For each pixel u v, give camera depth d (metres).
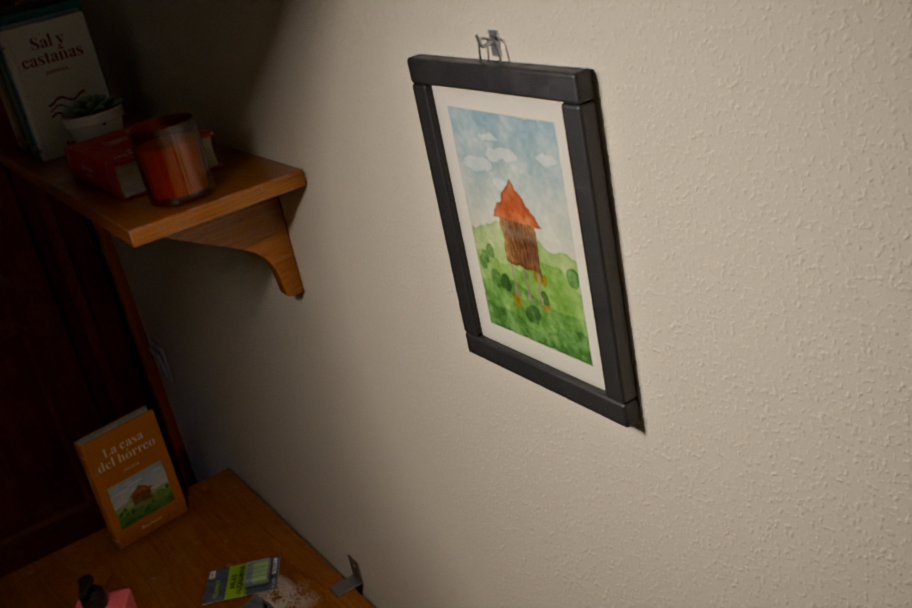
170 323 2.038
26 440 3.207
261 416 1.743
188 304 1.863
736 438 0.728
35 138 1.487
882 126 0.534
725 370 0.710
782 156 0.597
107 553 1.829
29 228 3.102
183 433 2.346
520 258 0.856
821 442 0.659
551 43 0.731
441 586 1.335
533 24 0.740
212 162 1.263
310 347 1.403
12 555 3.268
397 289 1.101
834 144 0.564
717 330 0.701
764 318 0.659
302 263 1.307
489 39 0.776
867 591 0.677
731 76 0.606
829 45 0.542
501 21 0.770
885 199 0.550
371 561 1.542
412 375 1.155
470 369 1.030
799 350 0.645
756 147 0.611
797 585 0.734
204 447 2.216
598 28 0.685
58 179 1.379
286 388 1.565
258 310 1.533
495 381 0.996
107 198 1.236
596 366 0.824
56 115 1.492
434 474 1.211
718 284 0.683
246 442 1.896
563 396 0.870
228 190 1.163
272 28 1.112
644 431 0.819
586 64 0.709
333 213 1.165
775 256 0.631
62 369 3.211
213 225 1.247
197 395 2.082
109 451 1.779
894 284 0.566
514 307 0.895
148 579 1.735
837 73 0.545
